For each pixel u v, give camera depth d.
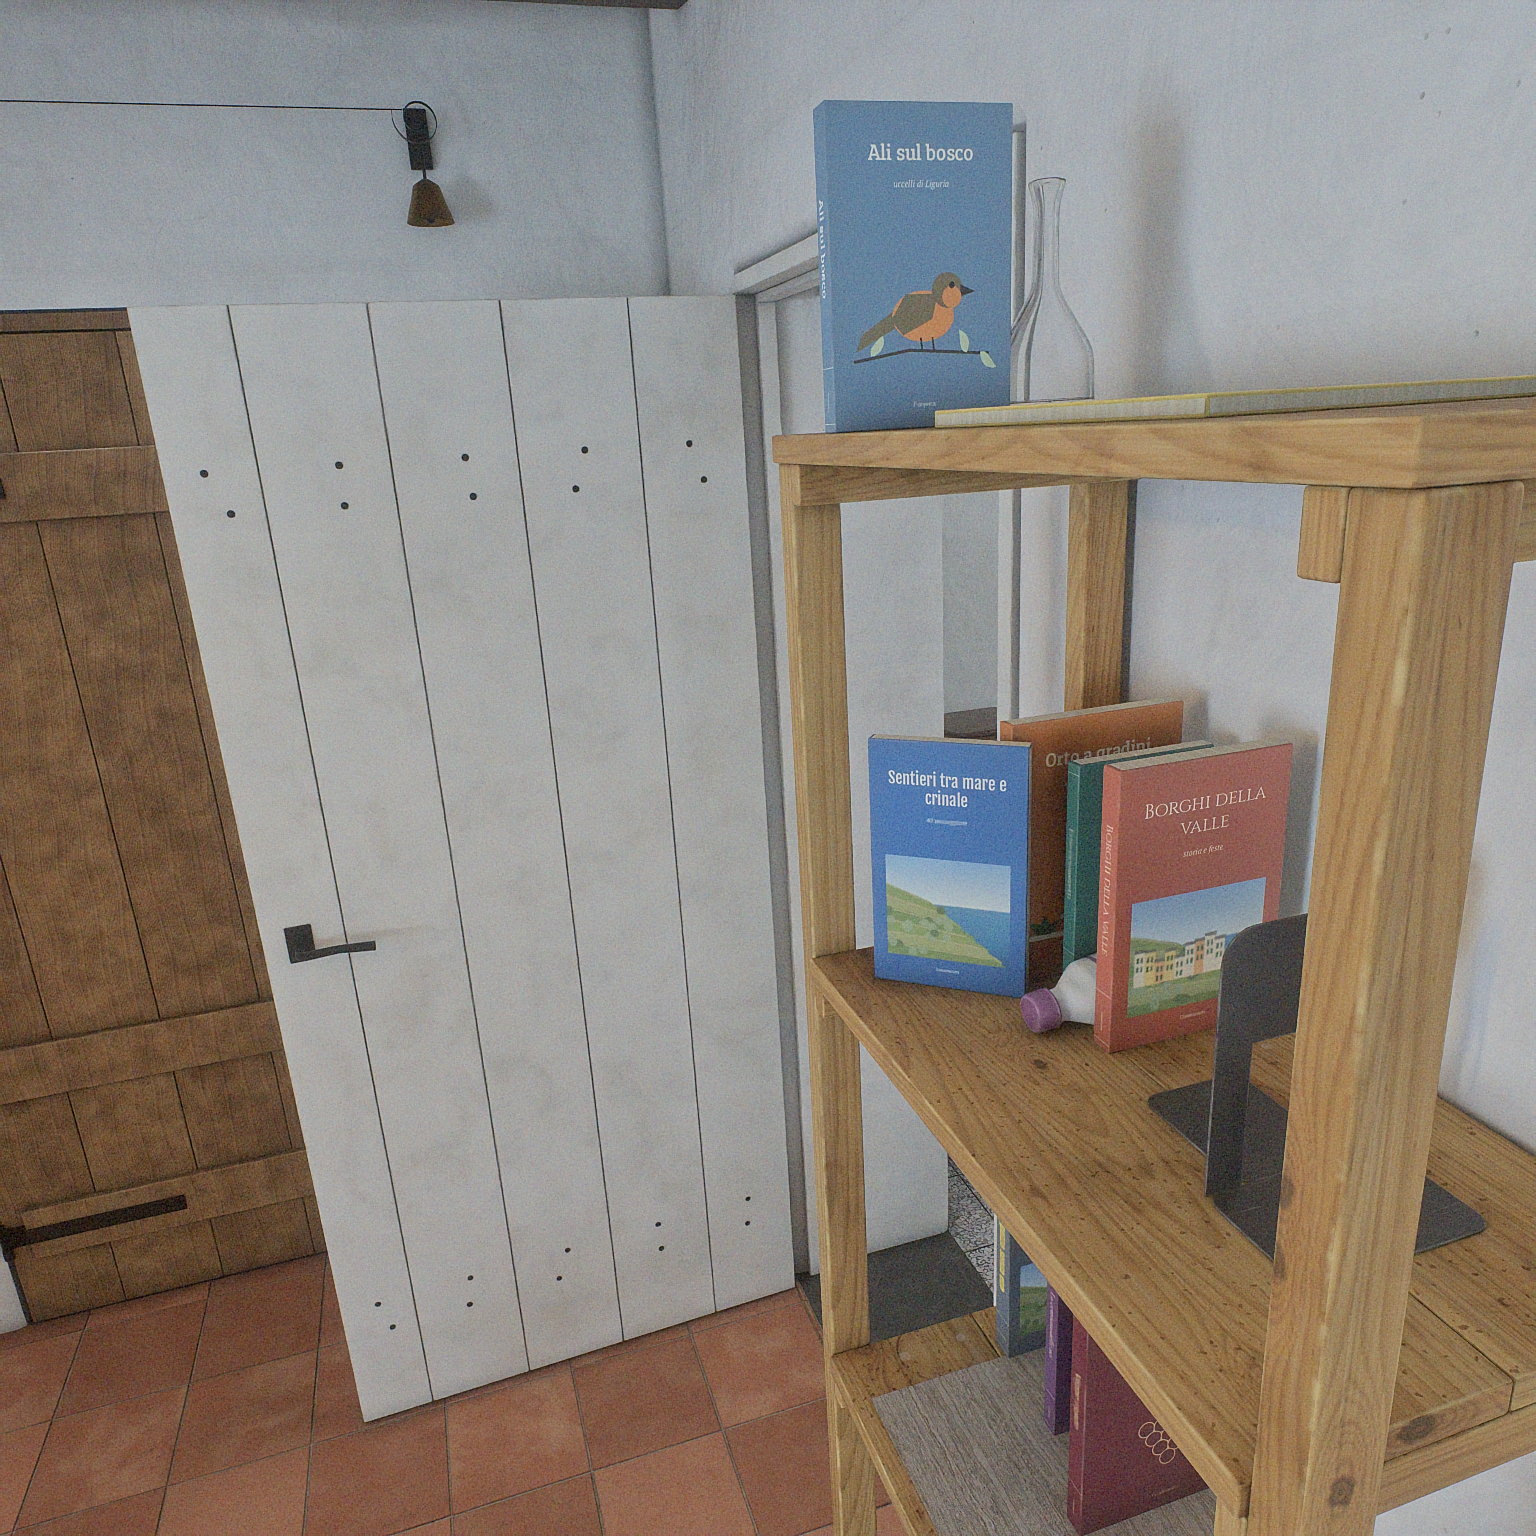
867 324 0.707
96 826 2.231
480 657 1.849
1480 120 0.597
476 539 1.797
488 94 2.097
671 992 2.140
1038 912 0.861
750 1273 2.388
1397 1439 0.485
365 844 1.867
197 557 1.669
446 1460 2.084
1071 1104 0.718
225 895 2.344
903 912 0.867
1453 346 0.630
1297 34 0.702
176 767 2.246
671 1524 1.937
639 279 2.265
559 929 2.027
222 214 2.018
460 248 2.152
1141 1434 0.866
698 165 1.958
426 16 2.033
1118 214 0.890
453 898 1.943
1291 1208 0.410
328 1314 2.452
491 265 2.176
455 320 1.702
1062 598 1.047
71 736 2.173
